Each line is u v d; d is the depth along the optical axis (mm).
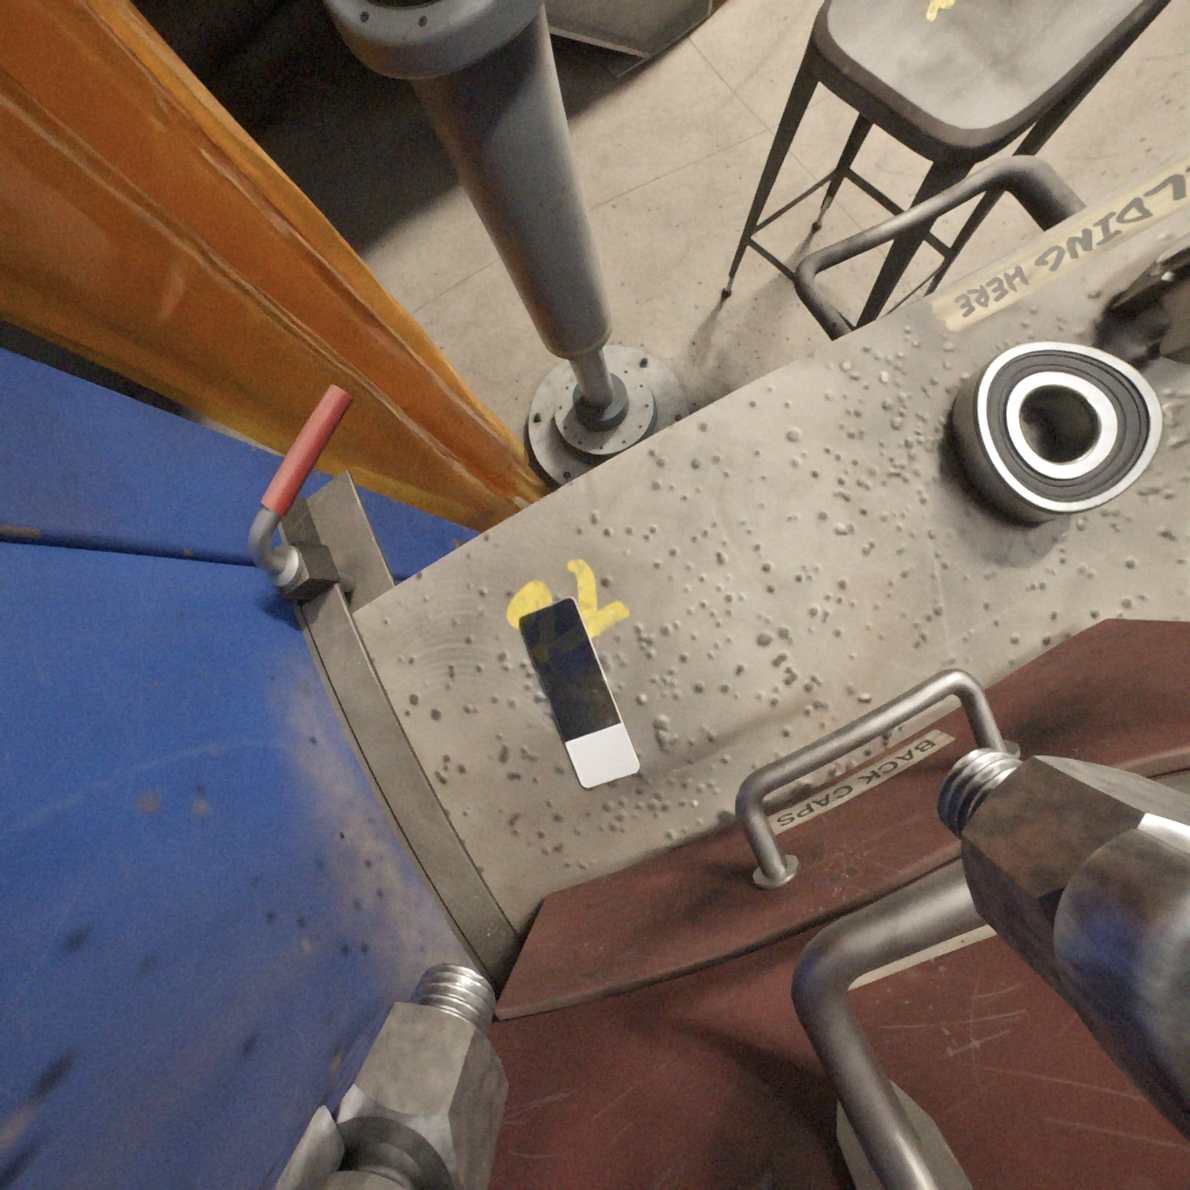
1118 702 105
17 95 1445
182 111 1520
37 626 97
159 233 1510
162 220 1511
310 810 152
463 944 178
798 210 1074
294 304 1337
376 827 178
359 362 1265
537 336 1173
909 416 171
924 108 456
